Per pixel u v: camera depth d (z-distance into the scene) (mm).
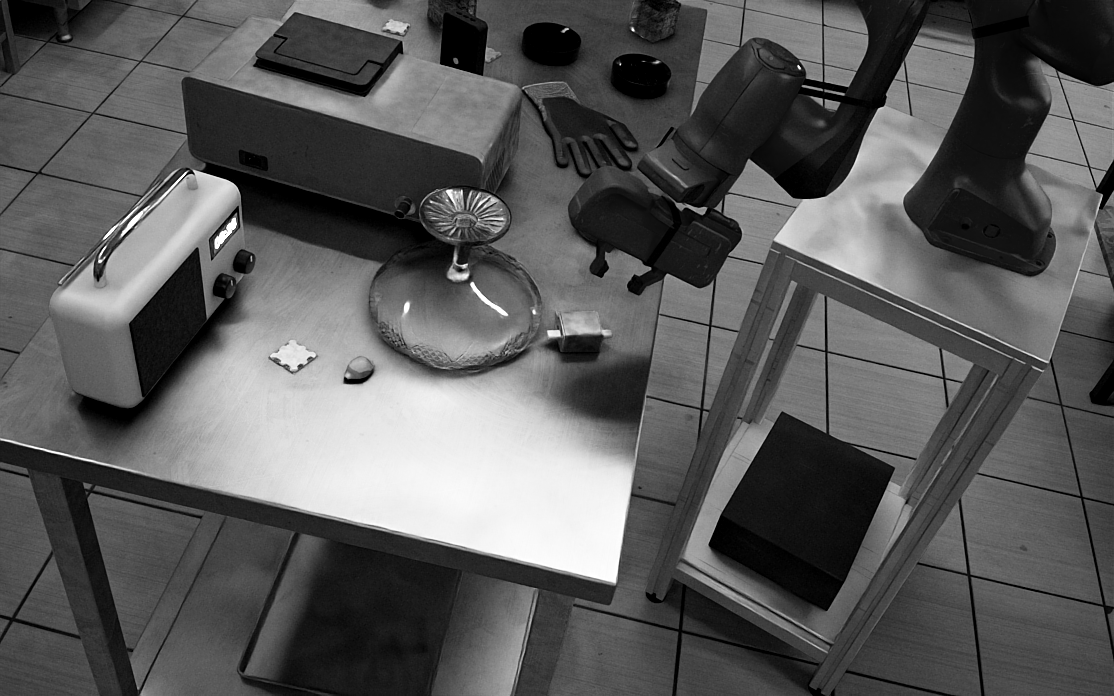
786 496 2050
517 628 1782
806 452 2137
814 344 2748
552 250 1454
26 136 2914
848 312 2858
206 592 1753
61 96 3064
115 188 2809
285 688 1656
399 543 1106
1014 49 1407
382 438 1181
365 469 1148
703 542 2071
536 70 1781
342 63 1413
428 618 1770
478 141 1356
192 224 1160
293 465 1139
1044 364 1397
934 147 1734
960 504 2433
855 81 1172
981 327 1425
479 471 1166
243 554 1812
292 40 1436
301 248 1386
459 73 1464
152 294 1096
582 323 1314
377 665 1700
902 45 1138
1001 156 1465
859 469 2125
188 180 1185
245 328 1272
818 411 2578
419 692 1678
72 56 3214
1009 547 2361
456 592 1791
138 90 3134
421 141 1340
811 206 1571
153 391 1185
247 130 1402
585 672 2008
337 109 1362
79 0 3109
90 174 2836
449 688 1692
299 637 1716
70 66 3176
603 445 1217
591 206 1202
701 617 2126
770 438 2151
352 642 1722
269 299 1312
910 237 1549
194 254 1153
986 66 1417
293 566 1805
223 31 3426
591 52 1848
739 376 1677
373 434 1183
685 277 1279
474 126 1378
